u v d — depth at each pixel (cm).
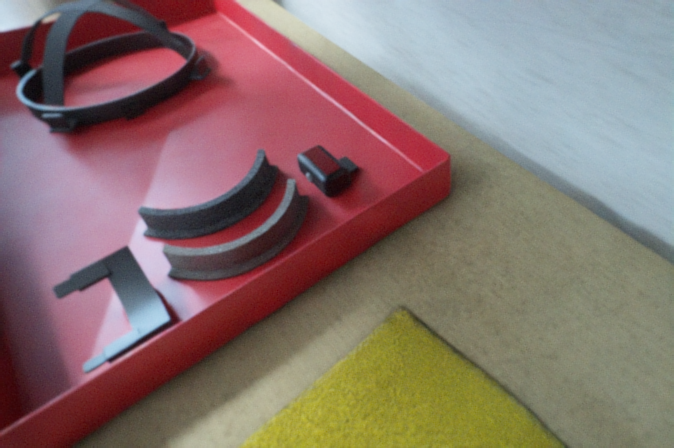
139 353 33.9
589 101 48.0
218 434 34.6
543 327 39.6
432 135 57.0
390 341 38.8
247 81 65.2
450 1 56.4
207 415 35.5
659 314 40.2
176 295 42.3
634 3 40.0
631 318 40.0
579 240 45.7
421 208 47.7
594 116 48.4
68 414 32.8
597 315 40.2
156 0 75.4
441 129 57.8
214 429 34.9
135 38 70.7
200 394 36.6
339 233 41.4
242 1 83.0
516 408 35.0
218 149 55.7
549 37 48.1
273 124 58.6
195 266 43.1
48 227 48.1
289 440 34.0
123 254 41.5
